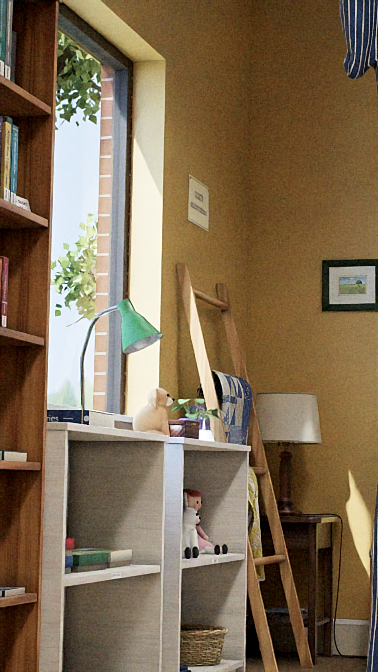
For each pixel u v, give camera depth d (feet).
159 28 17.743
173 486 14.910
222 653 17.202
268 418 20.102
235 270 20.917
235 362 19.731
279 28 21.799
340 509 20.801
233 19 20.964
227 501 17.371
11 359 11.893
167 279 17.932
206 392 17.957
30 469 11.526
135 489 14.406
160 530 14.289
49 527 11.891
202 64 19.461
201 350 18.030
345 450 20.867
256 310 21.459
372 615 4.503
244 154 21.460
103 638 14.346
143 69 18.031
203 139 19.467
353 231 21.158
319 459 20.962
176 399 18.222
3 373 11.901
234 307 20.844
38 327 11.853
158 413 15.460
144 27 17.208
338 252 21.191
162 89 17.931
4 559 11.733
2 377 11.900
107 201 17.991
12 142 11.475
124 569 13.446
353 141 21.294
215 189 19.986
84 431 12.280
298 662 19.600
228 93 20.668
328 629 20.398
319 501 20.900
